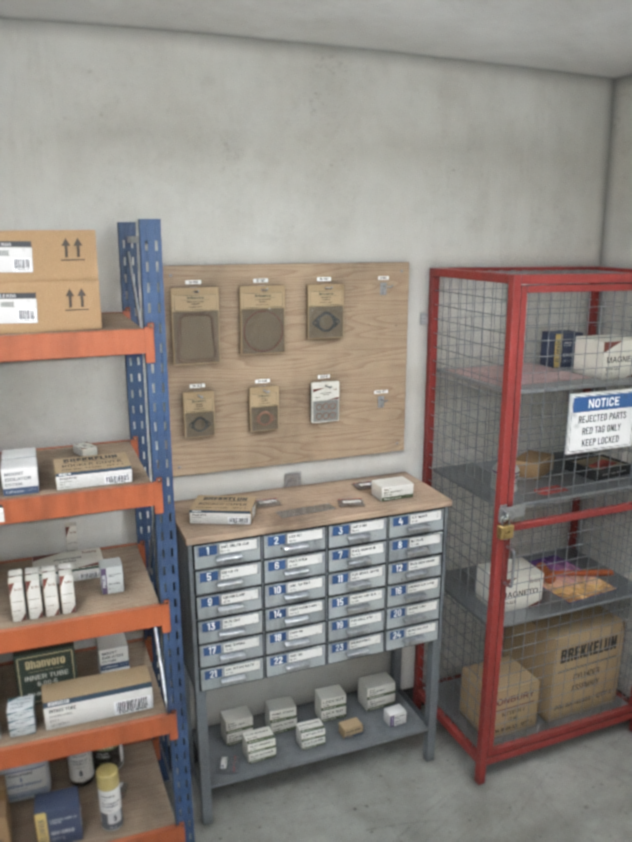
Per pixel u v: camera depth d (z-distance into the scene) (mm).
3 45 1964
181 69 2151
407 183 2503
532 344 2852
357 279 2495
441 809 2495
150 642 2470
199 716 2318
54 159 2081
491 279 2266
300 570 2312
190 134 2204
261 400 2448
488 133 2572
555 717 2783
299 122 2318
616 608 2974
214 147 2239
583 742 2826
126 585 2105
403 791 2581
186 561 2216
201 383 2378
